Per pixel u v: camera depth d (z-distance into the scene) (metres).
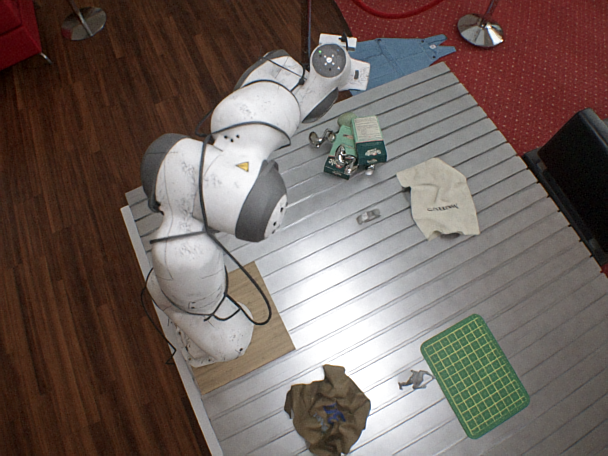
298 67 0.791
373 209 1.182
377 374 1.049
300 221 1.222
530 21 2.466
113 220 1.976
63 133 2.175
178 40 2.412
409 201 1.229
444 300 1.118
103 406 1.660
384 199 1.239
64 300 1.830
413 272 1.148
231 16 2.481
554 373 1.038
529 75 2.293
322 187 1.249
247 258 1.169
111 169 2.083
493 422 0.996
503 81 2.274
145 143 2.138
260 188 0.494
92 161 2.103
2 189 2.052
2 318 1.798
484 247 1.173
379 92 1.382
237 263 0.551
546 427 0.989
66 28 2.467
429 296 1.123
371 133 1.206
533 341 1.083
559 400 1.023
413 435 0.992
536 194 1.235
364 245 1.180
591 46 2.394
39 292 1.845
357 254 1.182
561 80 2.282
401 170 1.269
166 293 0.578
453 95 1.377
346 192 1.242
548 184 1.549
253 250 1.178
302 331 1.092
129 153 2.117
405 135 1.318
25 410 1.649
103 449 1.596
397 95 1.377
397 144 1.304
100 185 2.049
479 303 1.113
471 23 2.372
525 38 2.407
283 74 0.778
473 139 1.314
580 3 2.548
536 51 2.367
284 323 1.101
